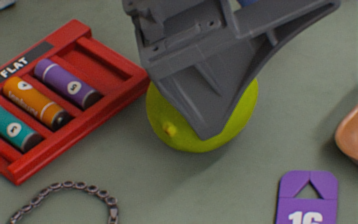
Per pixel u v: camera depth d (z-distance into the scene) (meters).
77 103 0.659
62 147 0.644
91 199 0.617
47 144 0.635
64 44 0.701
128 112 0.666
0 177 0.638
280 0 0.524
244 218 0.593
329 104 0.650
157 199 0.611
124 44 0.714
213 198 0.606
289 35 0.529
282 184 0.604
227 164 0.624
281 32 0.535
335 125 0.637
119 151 0.642
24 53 0.699
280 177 0.612
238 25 0.526
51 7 0.753
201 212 0.600
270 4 0.526
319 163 0.616
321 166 0.614
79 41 0.705
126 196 0.615
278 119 0.646
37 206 0.618
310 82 0.666
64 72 0.672
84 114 0.650
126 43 0.715
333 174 0.609
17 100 0.665
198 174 0.621
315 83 0.665
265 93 0.664
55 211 0.614
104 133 0.655
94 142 0.650
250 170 0.619
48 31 0.734
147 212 0.605
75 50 0.708
